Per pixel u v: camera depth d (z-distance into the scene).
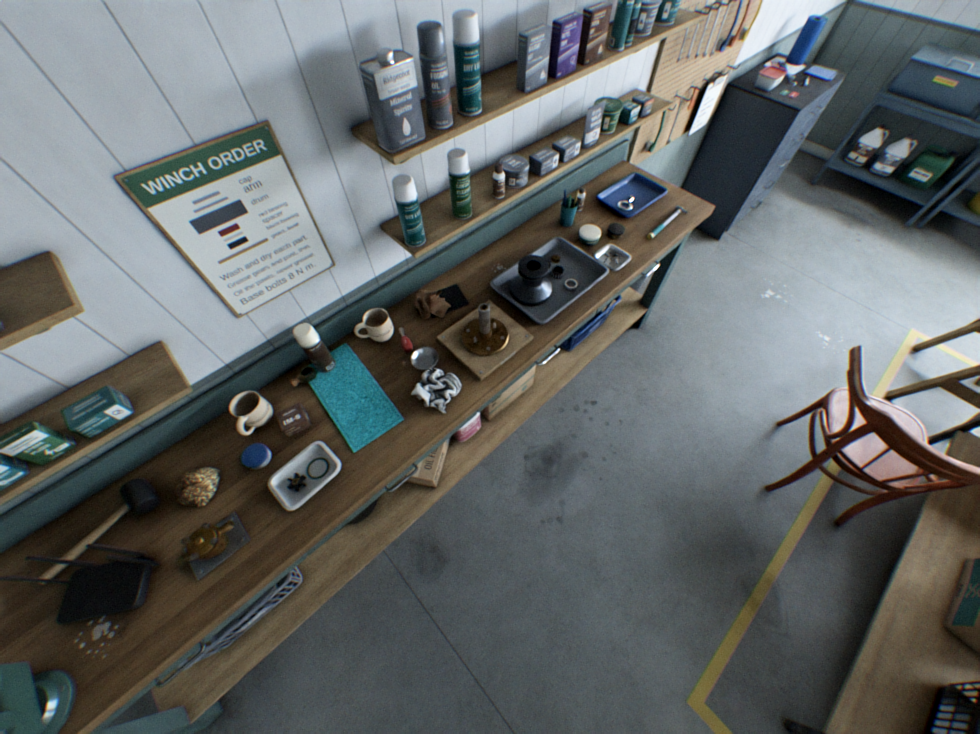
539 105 1.437
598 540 1.899
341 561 1.664
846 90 3.337
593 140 1.500
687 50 1.859
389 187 1.208
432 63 0.886
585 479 2.058
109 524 1.059
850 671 1.481
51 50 0.620
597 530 1.924
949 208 2.995
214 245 0.956
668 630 1.706
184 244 0.910
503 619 1.724
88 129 0.699
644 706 1.570
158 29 0.684
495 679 1.612
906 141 3.029
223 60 0.767
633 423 2.232
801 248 3.033
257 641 1.513
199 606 0.984
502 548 1.877
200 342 1.094
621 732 1.528
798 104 2.294
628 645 1.677
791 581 1.811
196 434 1.230
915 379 2.403
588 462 2.107
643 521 1.948
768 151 2.492
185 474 1.131
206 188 0.872
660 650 1.668
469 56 0.934
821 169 3.371
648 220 1.808
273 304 1.180
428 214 1.290
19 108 0.633
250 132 0.864
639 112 1.630
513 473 2.072
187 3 0.689
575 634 1.696
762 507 1.988
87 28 0.631
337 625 1.708
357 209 1.178
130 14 0.652
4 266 0.733
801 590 1.792
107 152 0.734
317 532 1.078
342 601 1.756
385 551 1.867
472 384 1.334
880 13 2.967
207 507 1.112
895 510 1.985
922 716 1.409
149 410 0.904
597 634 1.697
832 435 1.636
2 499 0.800
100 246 0.812
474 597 1.768
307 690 1.589
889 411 1.797
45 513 1.062
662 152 2.412
